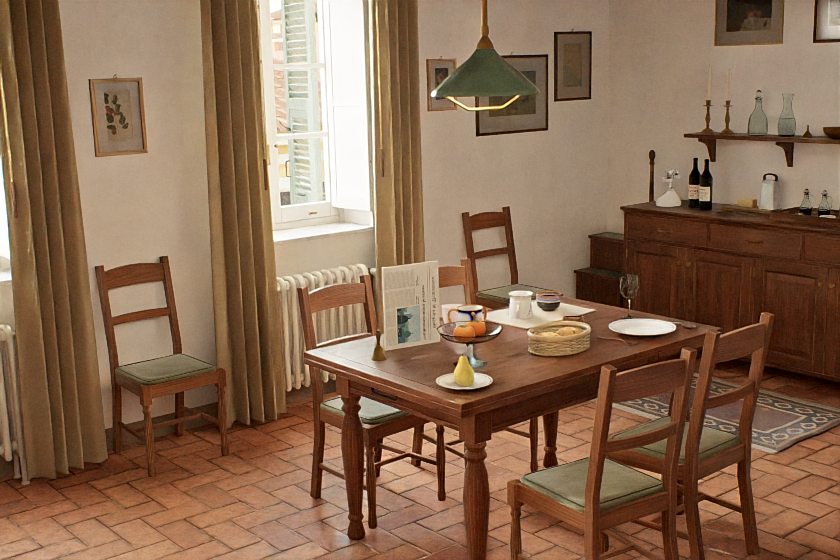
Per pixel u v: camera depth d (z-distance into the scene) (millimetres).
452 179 6566
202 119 5446
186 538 4345
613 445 3361
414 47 5885
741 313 6229
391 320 4116
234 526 4445
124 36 5126
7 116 4604
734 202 6711
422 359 3992
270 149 6024
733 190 6704
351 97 6049
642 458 3939
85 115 5060
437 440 4591
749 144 6568
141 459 5234
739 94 6569
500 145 6780
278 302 5579
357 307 6047
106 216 5196
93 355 4970
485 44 4100
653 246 6646
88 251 5163
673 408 3510
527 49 6811
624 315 4581
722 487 4709
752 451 5123
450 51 6413
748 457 4020
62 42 4650
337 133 6201
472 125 6607
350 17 5953
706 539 4211
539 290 6630
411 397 3659
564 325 4189
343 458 4228
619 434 4085
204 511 4603
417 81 5919
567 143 7164
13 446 4940
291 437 5485
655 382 3349
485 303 6582
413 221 6108
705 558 4054
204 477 4984
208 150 5208
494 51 4110
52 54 4675
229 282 5441
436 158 6462
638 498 3539
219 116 5256
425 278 4158
